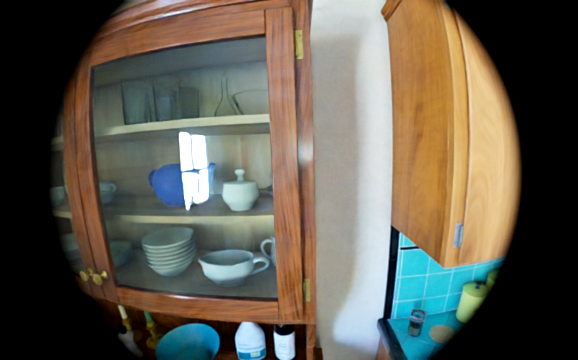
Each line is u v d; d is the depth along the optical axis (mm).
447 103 397
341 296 756
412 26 487
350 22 645
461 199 396
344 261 739
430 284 719
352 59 659
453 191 396
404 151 601
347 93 673
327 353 791
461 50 362
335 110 682
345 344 781
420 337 631
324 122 689
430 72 443
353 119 682
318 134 695
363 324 765
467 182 387
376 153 689
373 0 630
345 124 685
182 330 720
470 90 361
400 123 616
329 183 711
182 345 694
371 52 652
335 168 704
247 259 596
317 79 675
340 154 697
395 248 709
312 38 660
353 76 666
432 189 467
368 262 734
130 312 821
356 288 748
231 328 787
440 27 377
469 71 356
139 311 814
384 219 712
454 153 387
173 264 556
